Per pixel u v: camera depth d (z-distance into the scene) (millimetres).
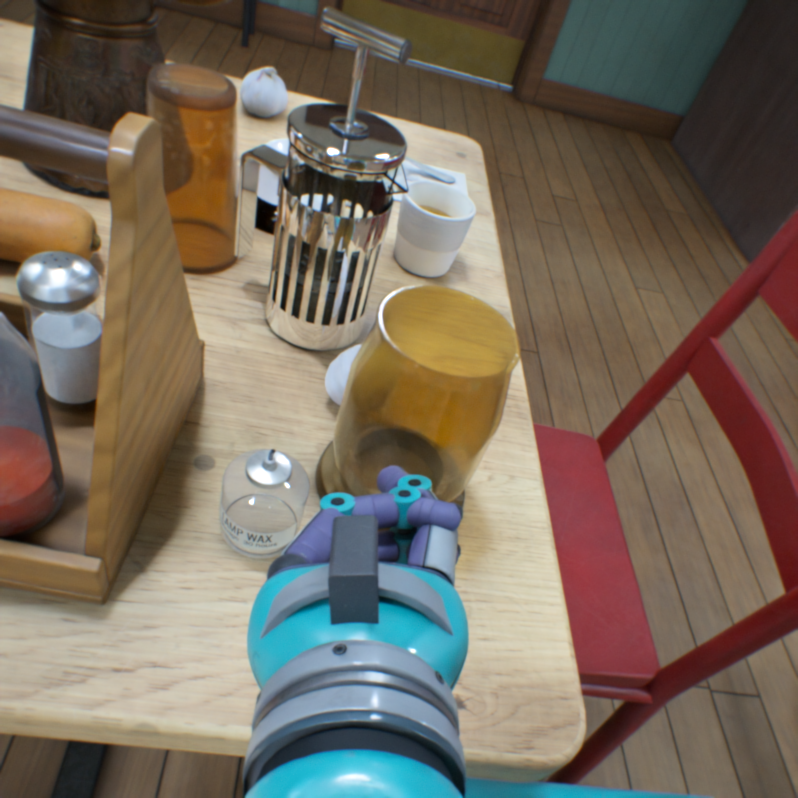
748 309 2323
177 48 2725
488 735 318
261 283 520
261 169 569
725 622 1358
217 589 337
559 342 1913
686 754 1143
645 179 2939
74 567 293
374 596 186
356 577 183
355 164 374
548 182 2672
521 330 1910
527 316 1967
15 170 547
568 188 2677
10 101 621
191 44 2787
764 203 2562
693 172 3106
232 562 350
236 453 400
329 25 358
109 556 305
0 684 285
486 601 369
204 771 957
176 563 342
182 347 356
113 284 251
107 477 283
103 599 314
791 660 1331
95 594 309
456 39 3197
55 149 232
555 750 320
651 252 2453
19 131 230
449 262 575
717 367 765
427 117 2842
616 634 723
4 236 438
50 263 326
